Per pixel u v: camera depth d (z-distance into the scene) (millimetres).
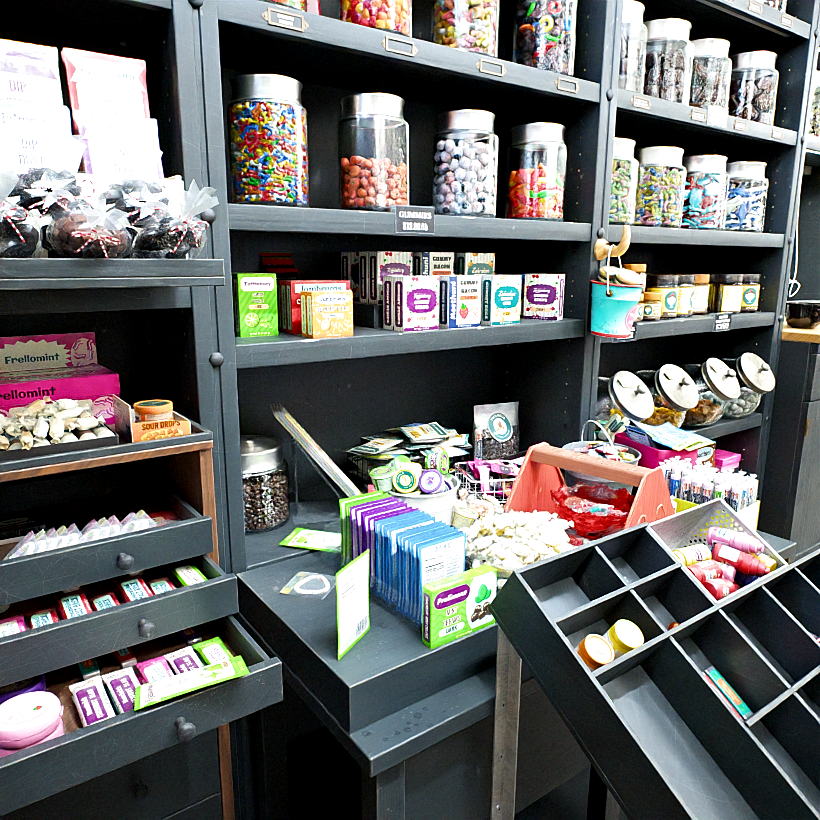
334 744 1469
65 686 859
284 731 1202
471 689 949
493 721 990
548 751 1088
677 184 1726
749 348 2196
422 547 947
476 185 1336
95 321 1235
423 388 1724
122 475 1236
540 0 1383
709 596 951
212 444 1005
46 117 874
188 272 829
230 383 1084
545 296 1556
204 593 903
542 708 1057
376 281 1349
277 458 1321
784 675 985
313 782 1362
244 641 894
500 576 1078
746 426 2141
